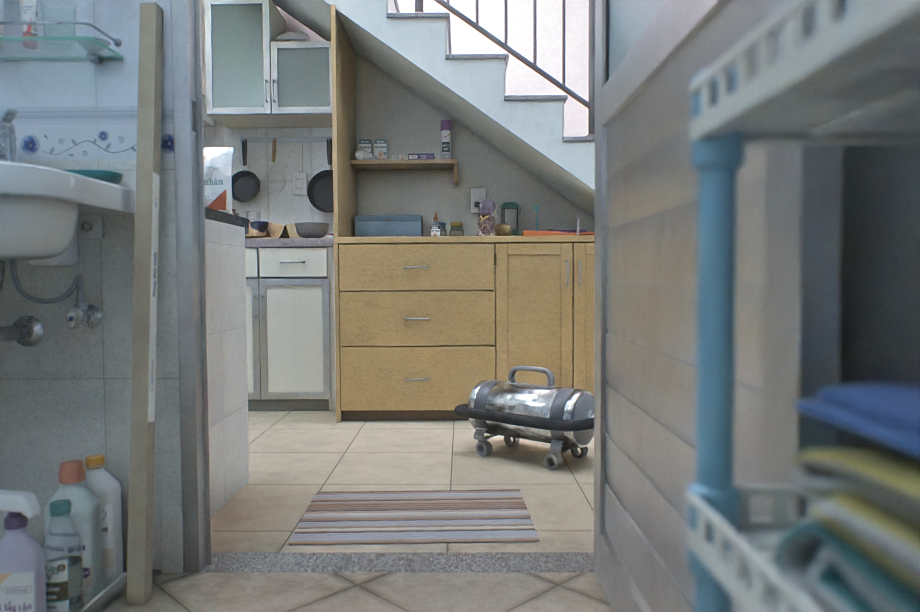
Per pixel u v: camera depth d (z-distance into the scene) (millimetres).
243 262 2167
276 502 2012
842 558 380
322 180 3918
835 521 389
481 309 3078
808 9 575
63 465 1358
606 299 1414
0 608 1196
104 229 1506
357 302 3084
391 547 1672
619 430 1304
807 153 580
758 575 406
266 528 1804
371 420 3155
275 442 2746
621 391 1304
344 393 3102
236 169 3932
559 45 3887
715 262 508
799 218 585
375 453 2565
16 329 1454
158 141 1456
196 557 1534
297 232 3389
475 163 3620
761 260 683
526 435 2427
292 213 3938
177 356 1515
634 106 1178
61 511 1280
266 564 1577
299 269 3339
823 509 406
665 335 1006
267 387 3366
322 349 3360
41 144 1500
